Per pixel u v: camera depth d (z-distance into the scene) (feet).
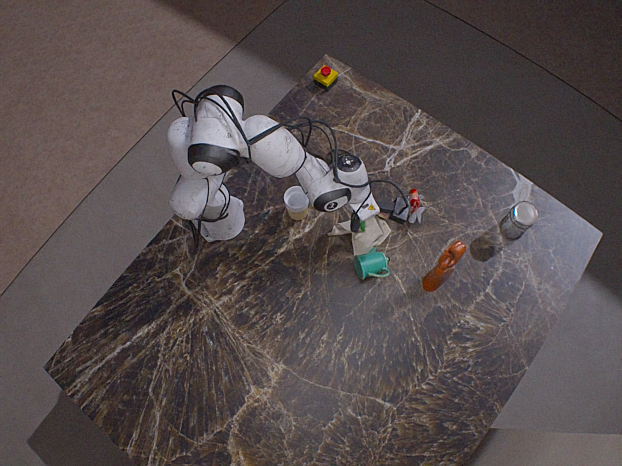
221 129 3.524
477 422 4.785
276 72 9.689
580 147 8.771
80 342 5.306
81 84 9.901
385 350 5.111
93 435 7.449
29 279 8.455
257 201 5.783
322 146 5.989
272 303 5.355
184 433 4.916
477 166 5.789
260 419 4.934
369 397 4.952
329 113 6.149
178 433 4.918
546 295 5.197
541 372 7.410
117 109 9.591
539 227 5.477
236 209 5.466
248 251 5.576
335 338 5.186
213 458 4.814
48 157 9.310
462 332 5.124
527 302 5.186
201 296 5.424
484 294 5.250
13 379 7.818
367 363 5.076
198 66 9.834
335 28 10.023
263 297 5.383
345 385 5.010
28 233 8.751
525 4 10.074
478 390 4.900
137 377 5.143
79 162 9.214
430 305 5.247
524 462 3.805
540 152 8.773
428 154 5.877
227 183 5.887
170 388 5.088
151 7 10.562
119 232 8.673
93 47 10.257
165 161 9.121
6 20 10.906
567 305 7.756
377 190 5.748
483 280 5.305
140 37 10.246
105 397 5.079
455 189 5.700
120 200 8.895
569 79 9.303
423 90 9.363
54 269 8.496
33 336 8.078
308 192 4.512
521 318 5.130
